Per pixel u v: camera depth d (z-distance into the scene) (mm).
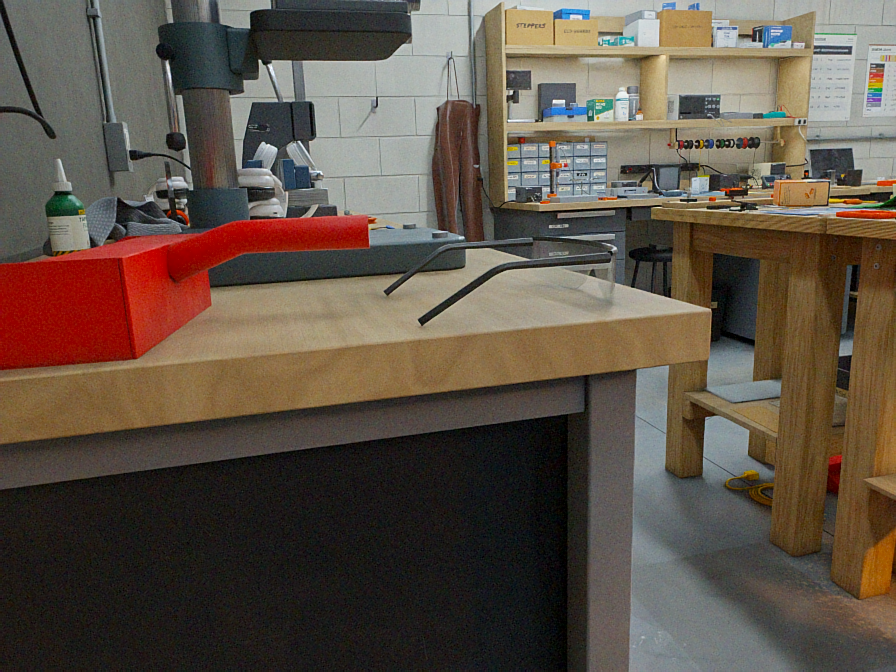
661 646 1476
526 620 588
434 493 540
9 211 993
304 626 534
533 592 584
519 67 3797
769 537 1892
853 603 1596
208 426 443
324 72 3532
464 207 3798
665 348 481
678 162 4171
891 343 1469
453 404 485
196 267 474
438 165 3721
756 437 2381
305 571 525
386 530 536
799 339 1695
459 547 556
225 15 3358
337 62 3539
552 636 599
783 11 4147
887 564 1605
